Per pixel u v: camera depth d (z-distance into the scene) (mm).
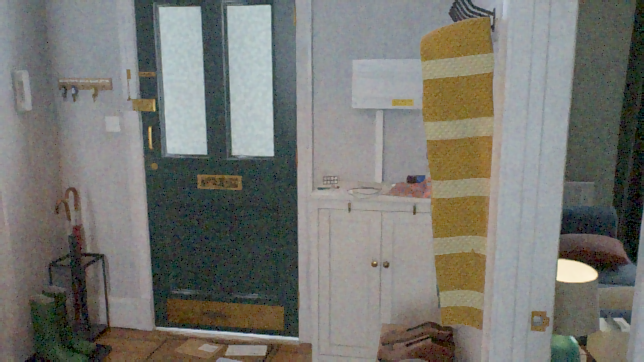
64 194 3557
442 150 1592
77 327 3572
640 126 4121
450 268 1660
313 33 3117
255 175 3329
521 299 1414
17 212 3166
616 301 2601
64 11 3327
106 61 3344
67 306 3603
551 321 1431
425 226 2890
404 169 3177
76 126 3455
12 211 3127
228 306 3518
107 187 3499
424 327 2403
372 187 3077
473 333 2064
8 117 3075
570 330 1873
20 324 3218
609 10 4034
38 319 3133
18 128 3153
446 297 1679
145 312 3589
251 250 3441
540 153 1352
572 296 1861
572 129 4226
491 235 1454
